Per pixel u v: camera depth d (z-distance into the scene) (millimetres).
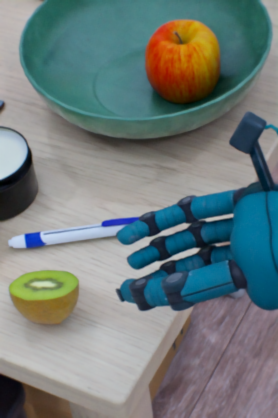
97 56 1130
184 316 930
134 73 1112
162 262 948
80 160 1044
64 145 1060
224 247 870
